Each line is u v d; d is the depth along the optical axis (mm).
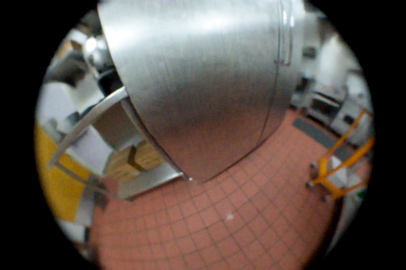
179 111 222
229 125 360
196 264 215
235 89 262
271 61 243
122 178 582
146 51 100
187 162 372
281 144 880
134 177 661
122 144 852
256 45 176
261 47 185
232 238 354
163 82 159
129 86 125
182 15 73
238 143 506
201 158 405
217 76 207
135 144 962
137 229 404
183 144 299
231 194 632
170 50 121
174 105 205
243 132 458
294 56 280
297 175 542
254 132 541
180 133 266
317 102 967
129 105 250
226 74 214
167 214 553
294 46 221
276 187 554
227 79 226
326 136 654
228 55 177
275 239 243
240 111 341
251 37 152
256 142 693
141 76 127
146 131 349
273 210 422
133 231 378
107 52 155
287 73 352
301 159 637
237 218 467
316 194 314
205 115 271
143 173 692
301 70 982
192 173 455
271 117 571
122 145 858
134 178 652
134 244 276
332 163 241
